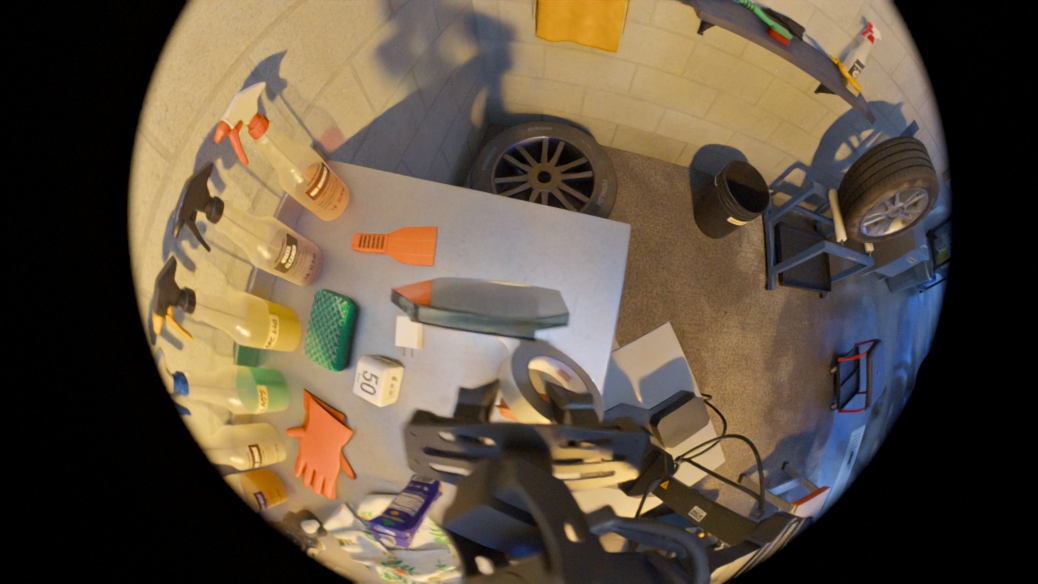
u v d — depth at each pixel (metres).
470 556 0.058
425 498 0.236
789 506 0.418
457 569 0.198
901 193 0.627
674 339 0.569
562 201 1.285
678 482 0.269
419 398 0.356
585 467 0.133
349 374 0.359
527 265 0.451
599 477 0.133
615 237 0.473
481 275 0.442
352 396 0.343
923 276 0.761
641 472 0.338
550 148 1.457
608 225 0.482
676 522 0.667
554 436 0.136
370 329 0.395
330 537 0.178
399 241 0.450
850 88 0.552
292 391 0.326
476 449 0.131
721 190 1.208
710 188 1.340
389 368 0.326
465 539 0.068
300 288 0.411
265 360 0.339
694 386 0.520
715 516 0.172
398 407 0.346
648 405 0.508
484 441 0.172
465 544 0.064
